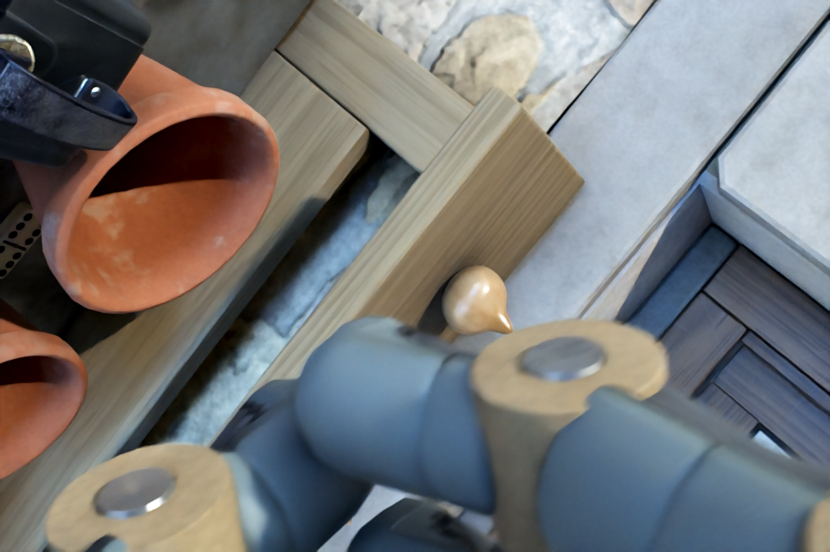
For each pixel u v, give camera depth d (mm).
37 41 332
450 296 494
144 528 64
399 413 63
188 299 607
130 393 615
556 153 500
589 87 599
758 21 559
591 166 589
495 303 492
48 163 380
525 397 56
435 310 525
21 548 635
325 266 666
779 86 546
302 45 607
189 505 66
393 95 572
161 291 505
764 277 679
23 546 634
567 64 613
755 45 557
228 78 595
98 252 497
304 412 69
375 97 578
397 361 65
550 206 551
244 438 75
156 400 606
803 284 640
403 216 445
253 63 603
